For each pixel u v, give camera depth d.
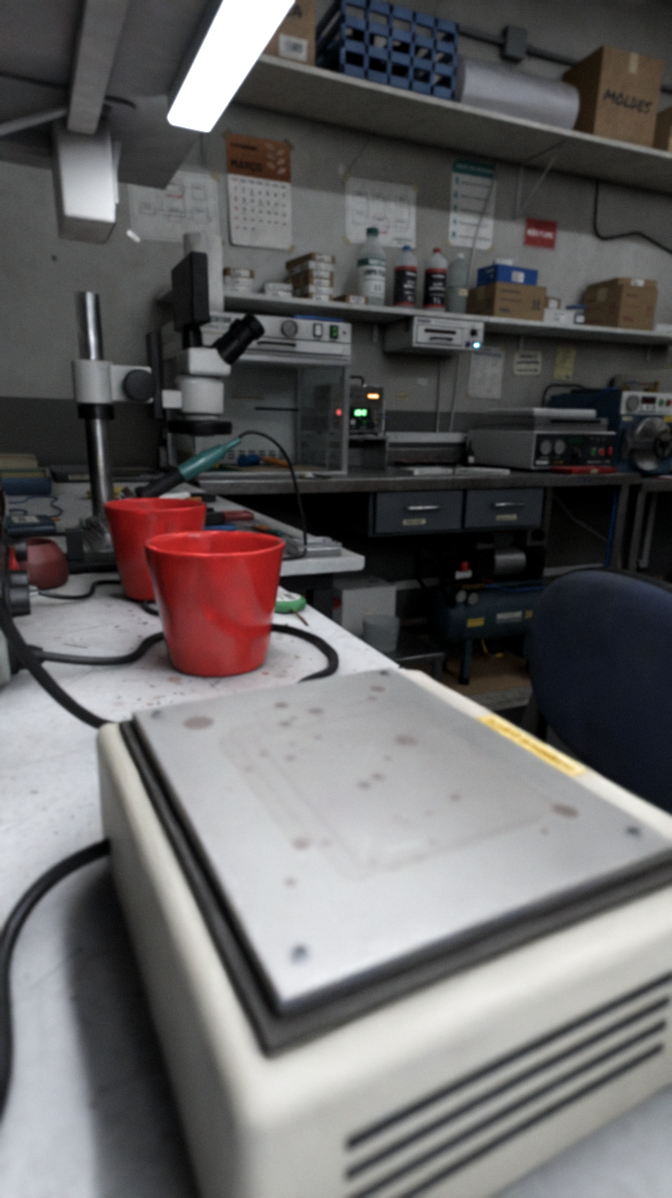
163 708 0.253
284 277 2.492
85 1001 0.209
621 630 0.855
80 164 0.534
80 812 0.306
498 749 0.227
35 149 0.565
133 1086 0.183
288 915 0.149
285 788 0.200
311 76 2.107
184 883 0.171
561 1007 0.148
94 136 0.533
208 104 0.471
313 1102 0.121
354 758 0.218
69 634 0.554
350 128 2.459
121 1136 0.171
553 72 2.733
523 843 0.176
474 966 0.146
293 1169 0.122
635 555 2.732
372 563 2.940
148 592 0.641
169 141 0.577
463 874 0.164
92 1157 0.167
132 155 0.610
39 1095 0.181
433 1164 0.140
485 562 2.666
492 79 2.389
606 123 2.608
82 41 0.403
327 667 0.472
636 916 0.163
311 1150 0.123
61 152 0.527
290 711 0.253
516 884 0.161
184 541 0.508
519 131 2.465
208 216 2.336
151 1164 0.165
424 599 3.100
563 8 2.687
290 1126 0.119
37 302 2.194
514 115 2.476
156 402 0.959
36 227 2.146
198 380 0.959
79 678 0.462
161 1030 0.179
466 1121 0.142
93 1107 0.178
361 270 2.452
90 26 0.388
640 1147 0.172
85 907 0.248
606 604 0.880
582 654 0.932
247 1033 0.130
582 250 2.990
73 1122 0.175
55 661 0.457
